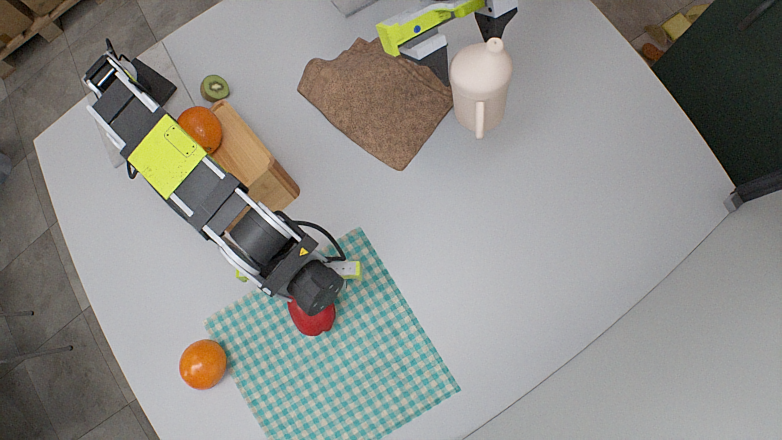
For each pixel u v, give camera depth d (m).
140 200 0.761
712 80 1.042
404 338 0.713
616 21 1.840
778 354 0.306
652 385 0.437
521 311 0.721
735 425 0.276
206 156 0.457
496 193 0.761
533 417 0.586
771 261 0.456
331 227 0.750
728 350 0.376
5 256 1.627
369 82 0.743
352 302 0.725
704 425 0.306
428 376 0.701
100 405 1.507
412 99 0.778
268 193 0.696
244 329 0.716
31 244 1.639
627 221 0.751
